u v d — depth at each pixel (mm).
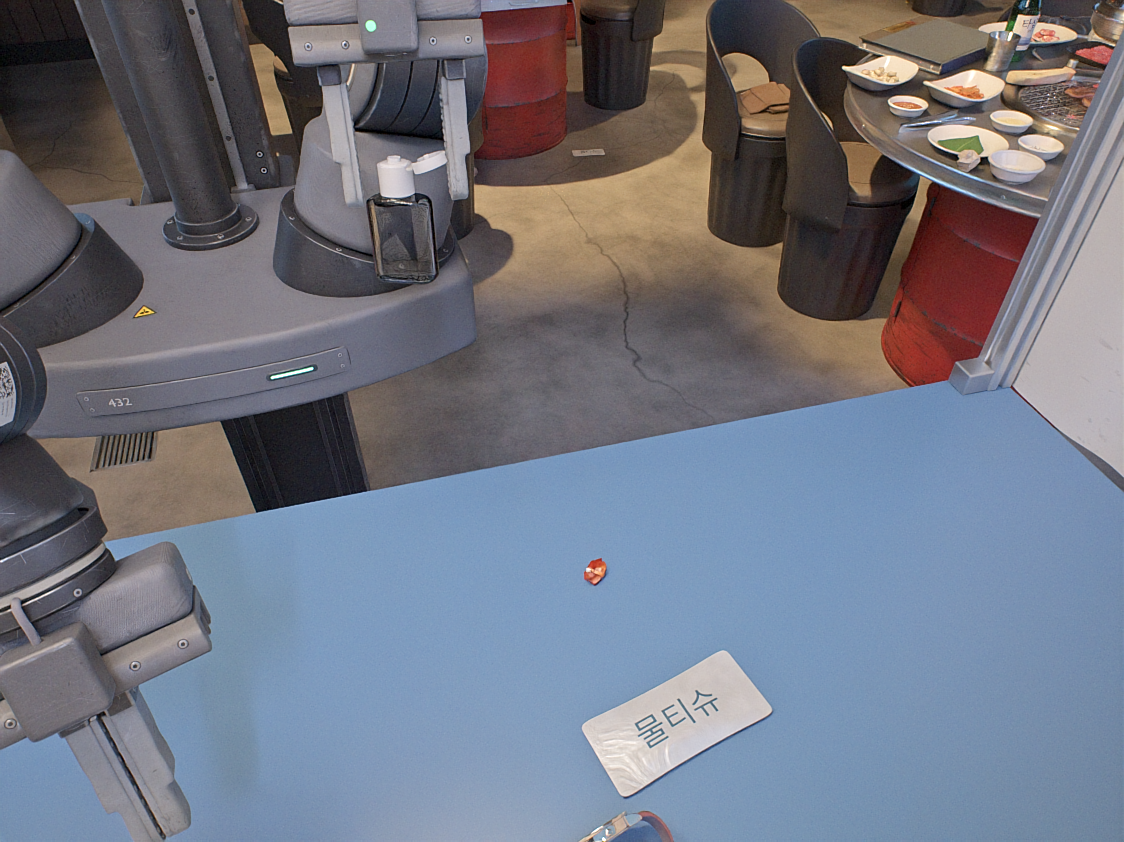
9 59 4061
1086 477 755
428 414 2059
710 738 560
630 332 2324
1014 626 633
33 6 3946
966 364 841
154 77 667
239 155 832
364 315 680
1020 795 535
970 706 583
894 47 1974
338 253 671
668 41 4336
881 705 584
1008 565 678
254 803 533
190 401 668
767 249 2675
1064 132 1648
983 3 4860
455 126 497
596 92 3569
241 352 653
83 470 1913
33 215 624
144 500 1839
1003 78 1899
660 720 567
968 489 744
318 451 1116
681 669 606
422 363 745
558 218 2843
